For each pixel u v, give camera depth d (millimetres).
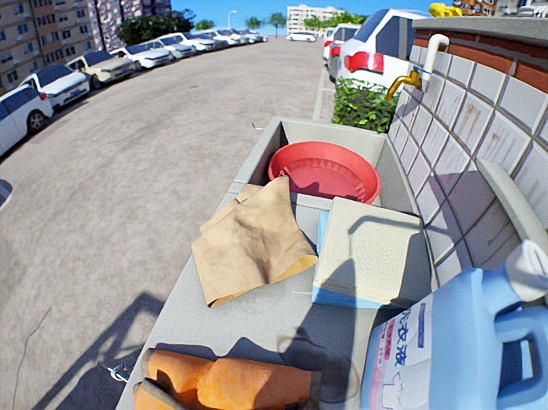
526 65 106
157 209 1546
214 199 1622
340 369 225
